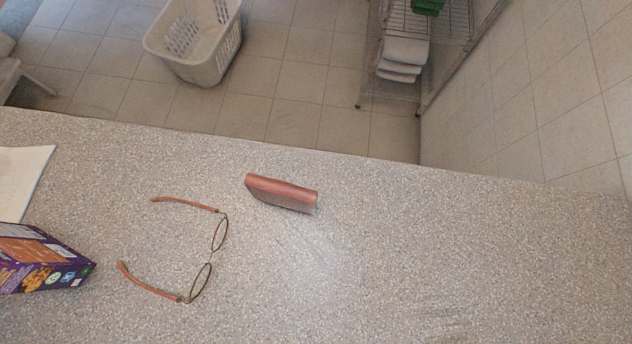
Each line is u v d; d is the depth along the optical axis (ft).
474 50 3.393
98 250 1.323
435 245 1.364
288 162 1.490
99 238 1.341
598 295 1.306
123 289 1.270
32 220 1.363
